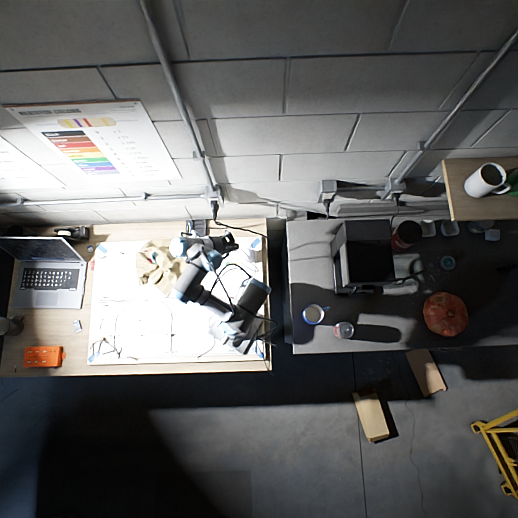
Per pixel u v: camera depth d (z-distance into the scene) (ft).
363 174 4.219
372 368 7.590
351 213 5.334
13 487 7.127
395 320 4.942
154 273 5.177
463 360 7.597
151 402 7.490
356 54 2.414
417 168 4.104
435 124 3.243
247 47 2.312
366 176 4.274
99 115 2.931
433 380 7.454
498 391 7.432
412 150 3.704
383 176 4.288
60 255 5.093
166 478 7.130
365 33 2.231
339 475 7.096
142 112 2.917
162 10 2.023
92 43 2.228
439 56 2.437
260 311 5.075
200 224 5.424
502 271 5.085
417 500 6.964
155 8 2.009
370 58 2.440
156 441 7.302
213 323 4.988
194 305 5.108
